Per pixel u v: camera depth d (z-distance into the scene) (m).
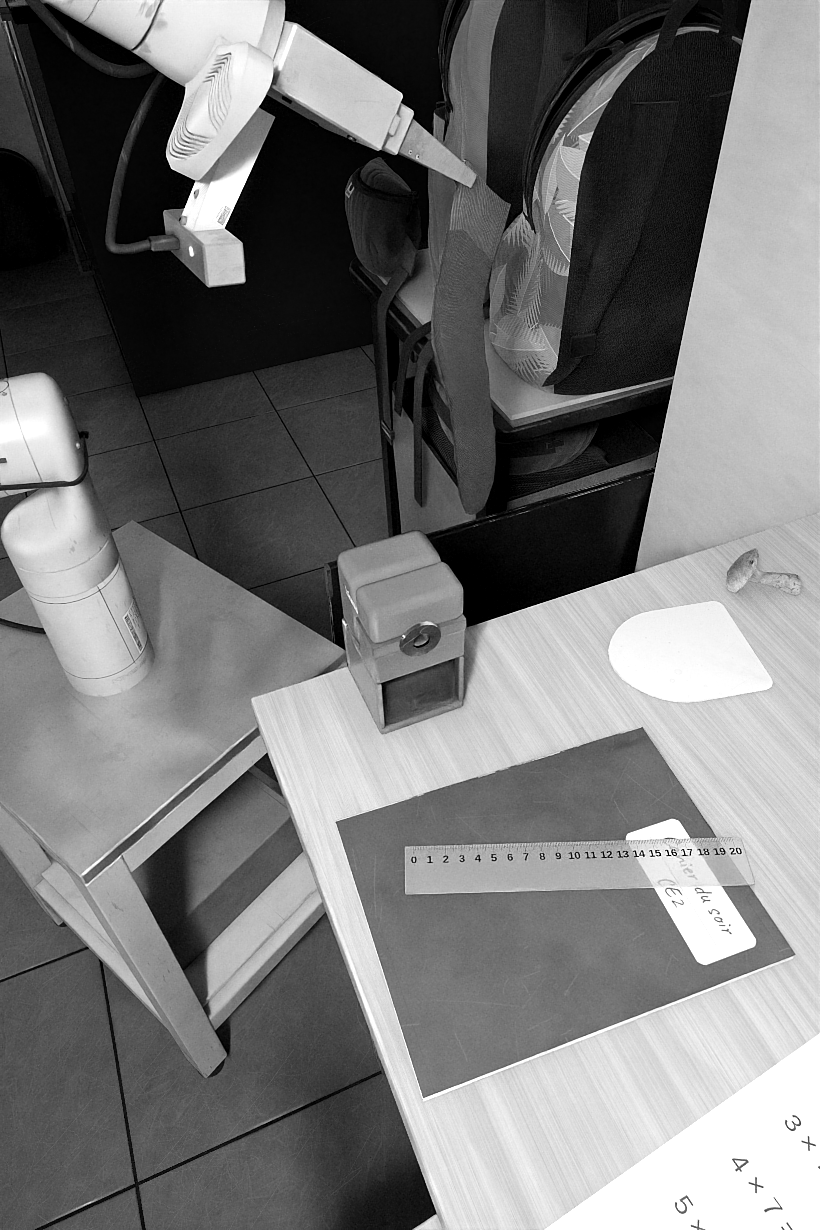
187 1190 1.051
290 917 1.151
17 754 0.834
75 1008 1.211
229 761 0.843
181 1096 1.126
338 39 2.017
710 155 0.893
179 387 2.426
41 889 1.191
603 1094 0.443
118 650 0.852
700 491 1.054
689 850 0.534
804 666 0.645
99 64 0.473
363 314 2.501
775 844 0.541
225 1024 1.189
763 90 0.787
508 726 0.614
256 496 2.055
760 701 0.623
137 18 0.438
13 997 1.225
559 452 1.323
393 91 0.503
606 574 1.271
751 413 0.929
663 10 0.843
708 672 0.640
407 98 2.162
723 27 0.827
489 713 0.623
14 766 0.824
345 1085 1.129
